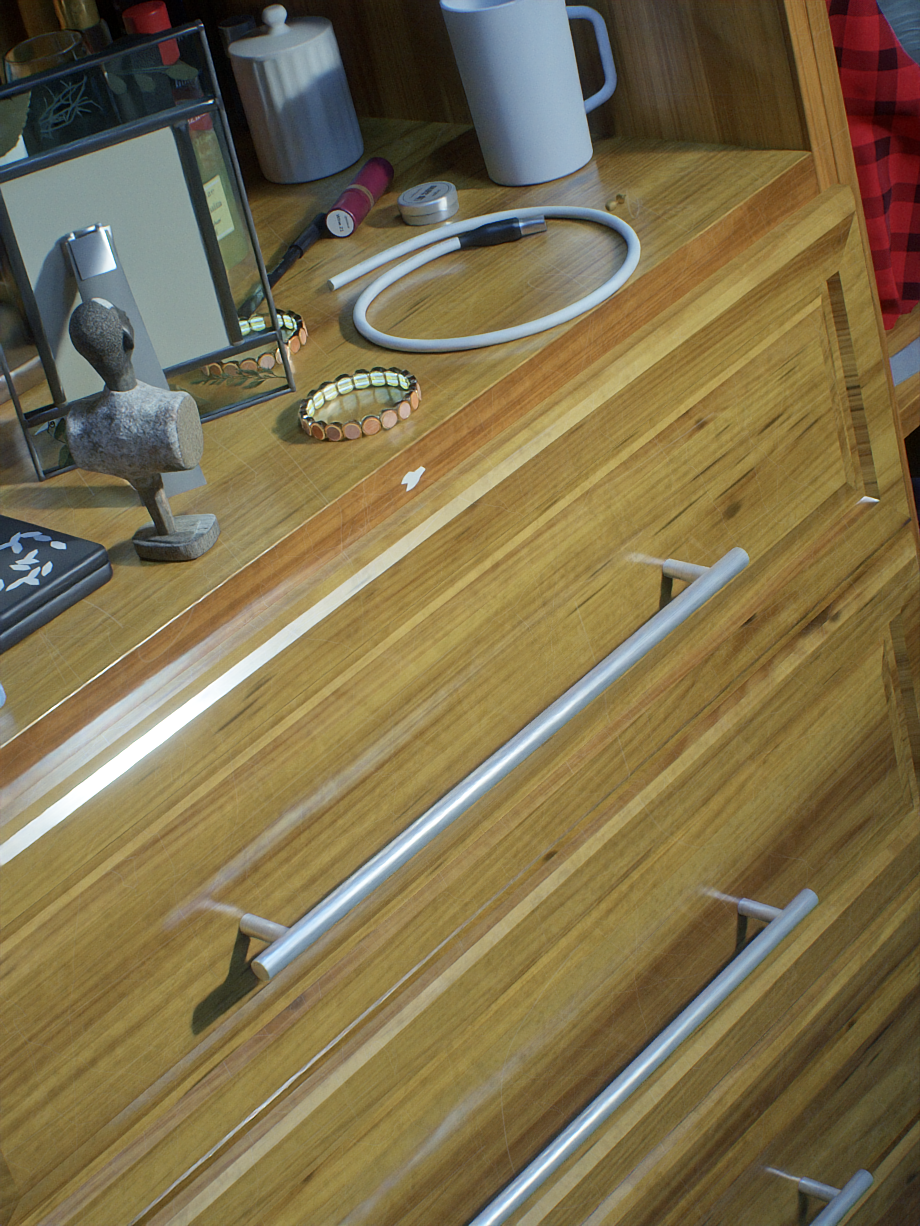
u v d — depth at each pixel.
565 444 1.414
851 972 1.714
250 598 1.294
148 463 1.280
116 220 1.353
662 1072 1.590
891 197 1.760
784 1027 1.675
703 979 1.593
